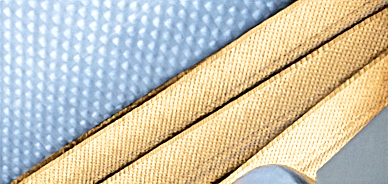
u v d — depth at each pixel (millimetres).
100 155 173
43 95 181
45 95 181
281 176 100
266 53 160
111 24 170
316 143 159
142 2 167
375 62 150
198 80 163
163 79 178
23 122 185
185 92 164
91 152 172
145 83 178
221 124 164
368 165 76
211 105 167
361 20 157
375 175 75
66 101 182
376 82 152
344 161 80
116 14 169
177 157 168
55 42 173
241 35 171
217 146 167
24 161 192
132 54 174
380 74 151
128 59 175
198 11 168
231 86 164
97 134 170
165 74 177
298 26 156
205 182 173
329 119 156
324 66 158
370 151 77
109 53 174
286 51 160
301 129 156
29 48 174
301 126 156
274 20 155
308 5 153
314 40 159
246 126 165
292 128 156
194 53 174
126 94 180
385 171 74
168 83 176
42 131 187
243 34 171
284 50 160
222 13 168
